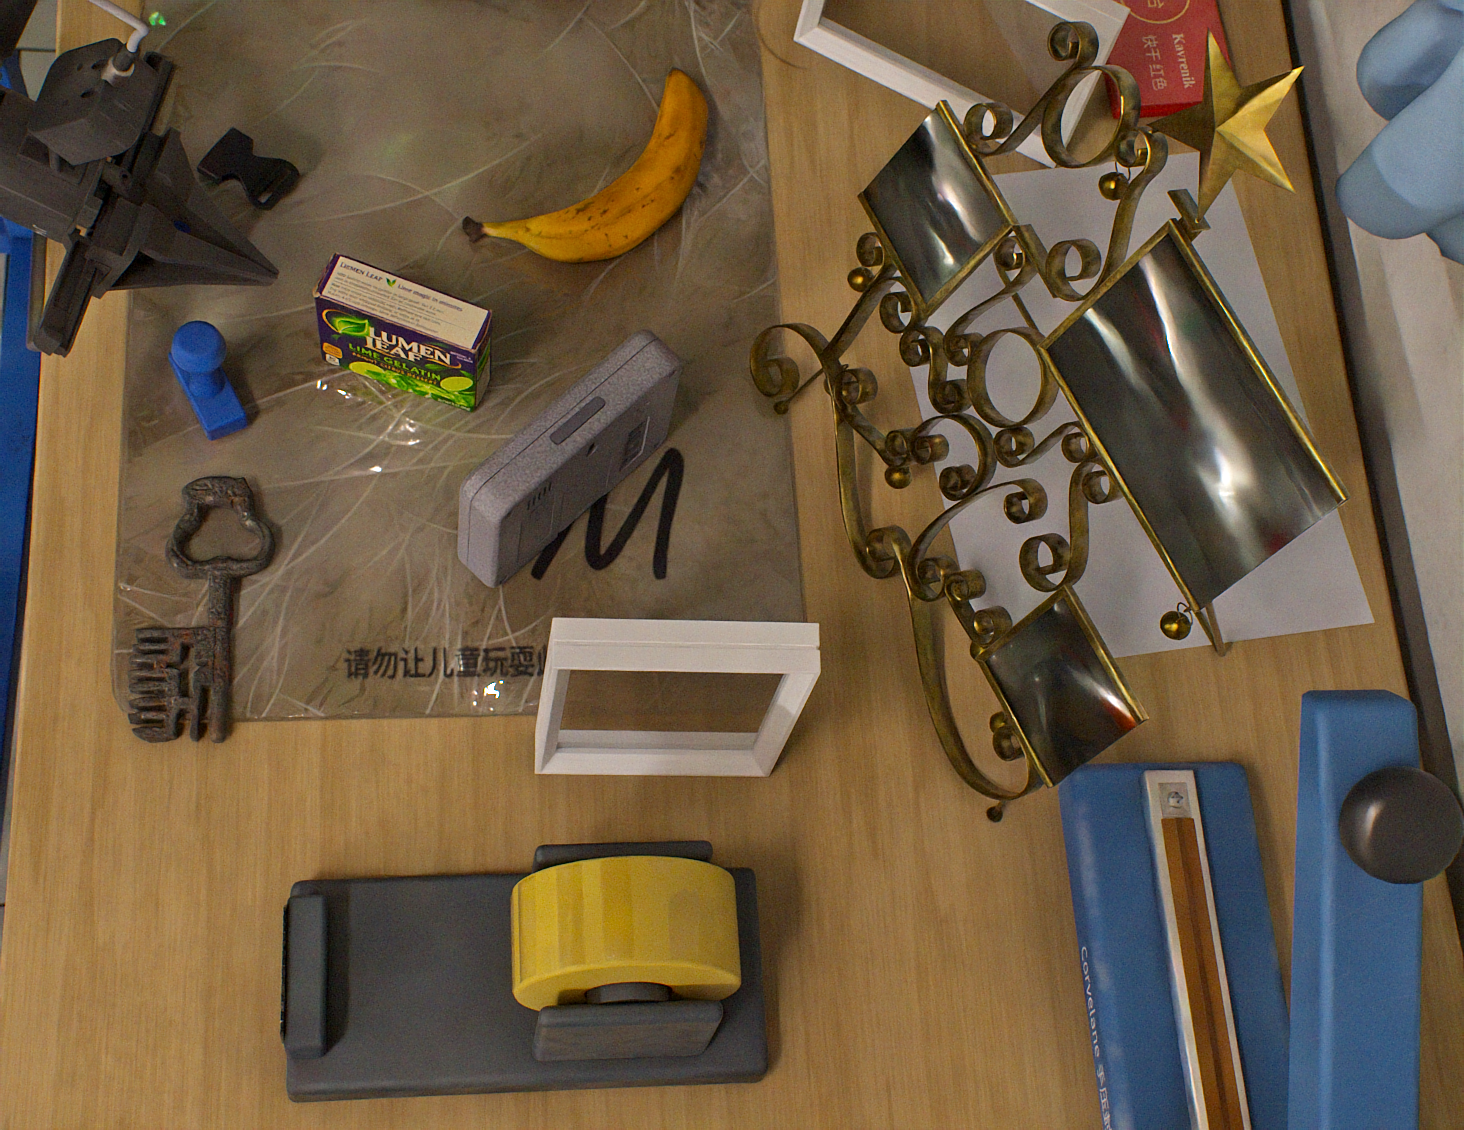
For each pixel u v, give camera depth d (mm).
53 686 1162
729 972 1027
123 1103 1087
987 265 1318
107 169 1129
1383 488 1320
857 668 1212
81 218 1121
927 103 1354
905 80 1354
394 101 1319
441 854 1148
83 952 1112
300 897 1082
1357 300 1354
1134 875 1141
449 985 1099
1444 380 1244
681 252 1299
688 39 1358
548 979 1014
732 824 1170
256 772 1155
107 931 1117
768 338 1253
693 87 1315
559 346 1268
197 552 1198
